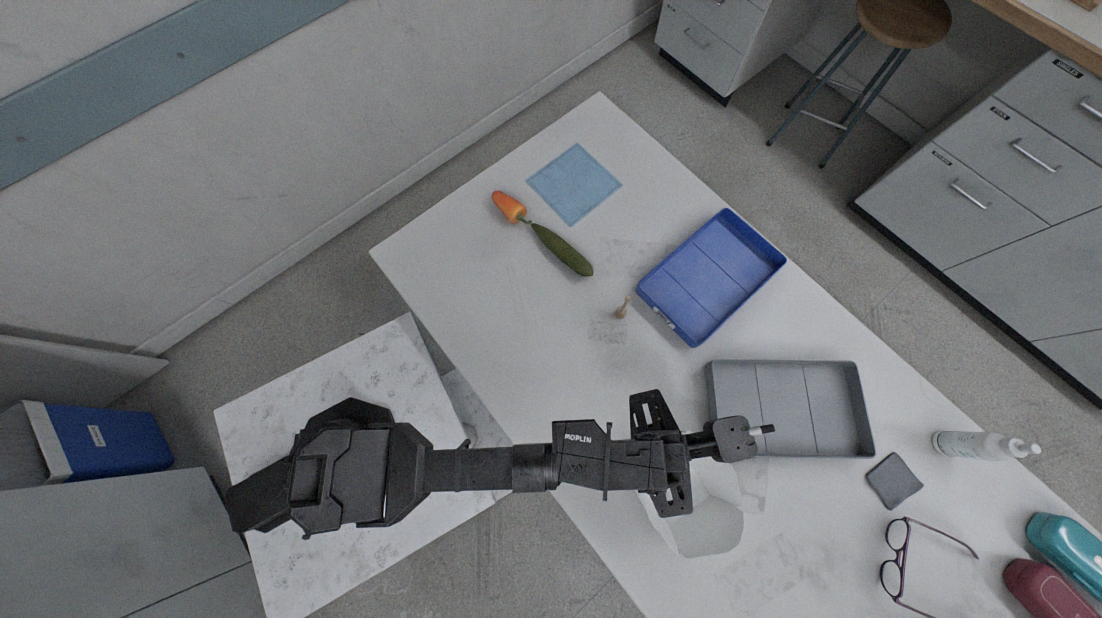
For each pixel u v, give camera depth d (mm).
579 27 1883
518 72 1837
